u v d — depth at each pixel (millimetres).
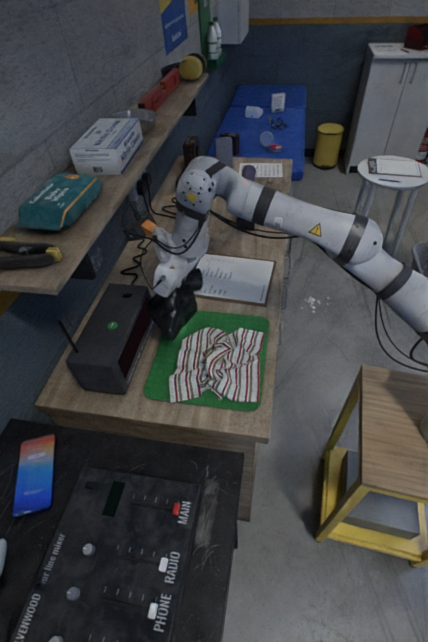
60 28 860
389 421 972
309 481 1593
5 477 718
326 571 1366
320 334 2165
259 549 1424
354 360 2027
